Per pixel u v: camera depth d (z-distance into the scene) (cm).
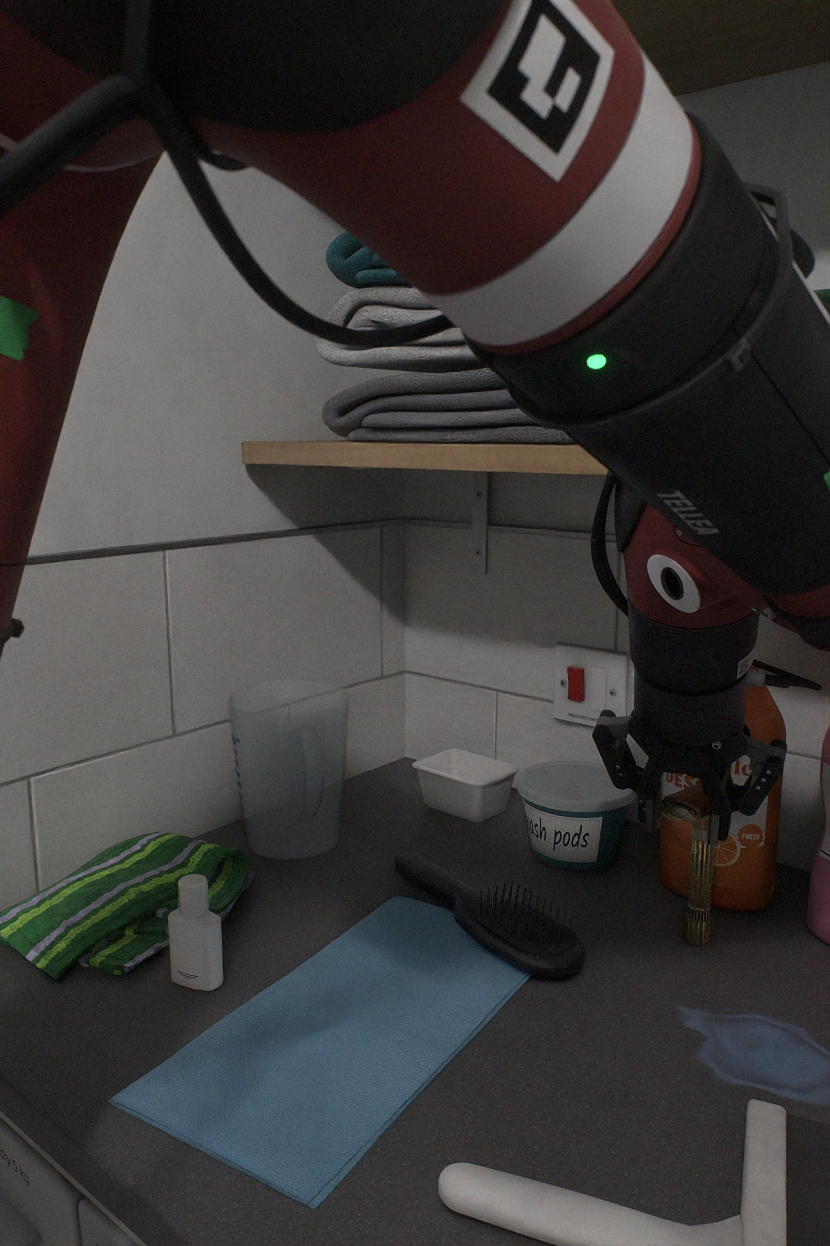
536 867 91.9
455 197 24.0
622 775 72.8
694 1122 58.1
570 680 103.6
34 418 35.1
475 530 110.1
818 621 42.6
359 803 107.6
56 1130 57.9
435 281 27.1
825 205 82.6
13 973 73.9
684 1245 47.4
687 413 30.4
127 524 89.7
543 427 76.7
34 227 33.8
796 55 78.3
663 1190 52.9
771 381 30.6
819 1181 52.5
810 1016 68.6
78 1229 63.6
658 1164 54.7
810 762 89.6
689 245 26.6
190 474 94.3
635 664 64.3
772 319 29.3
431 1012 68.4
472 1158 55.2
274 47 20.6
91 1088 61.0
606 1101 59.9
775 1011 69.2
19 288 33.7
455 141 22.9
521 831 100.1
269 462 94.4
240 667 100.8
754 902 82.6
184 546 93.3
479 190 23.9
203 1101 59.2
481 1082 61.6
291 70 21.0
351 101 21.6
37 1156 66.3
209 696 98.2
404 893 86.7
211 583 96.5
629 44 24.8
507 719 111.9
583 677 102.7
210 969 71.2
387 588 116.6
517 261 25.7
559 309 27.1
